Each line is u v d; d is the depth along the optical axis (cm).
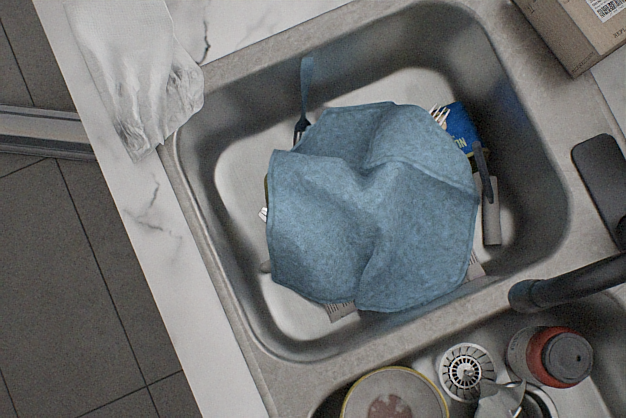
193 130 104.6
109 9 100.7
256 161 118.4
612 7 91.9
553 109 98.8
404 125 109.3
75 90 99.9
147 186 97.9
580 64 95.8
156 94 98.4
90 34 100.3
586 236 96.3
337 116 118.7
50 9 101.6
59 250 189.2
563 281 65.5
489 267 114.2
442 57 116.2
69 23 100.7
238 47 100.6
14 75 196.2
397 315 109.0
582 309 106.3
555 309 113.2
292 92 112.2
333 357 94.3
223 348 94.7
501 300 95.1
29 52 197.2
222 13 101.4
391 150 106.7
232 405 93.6
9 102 195.1
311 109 118.9
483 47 103.4
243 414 93.4
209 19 101.3
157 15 100.3
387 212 105.2
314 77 110.3
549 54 100.0
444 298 102.7
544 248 100.8
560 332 99.8
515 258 110.7
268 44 100.4
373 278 110.9
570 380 96.6
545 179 101.8
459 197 111.6
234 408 93.5
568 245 96.1
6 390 184.1
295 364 94.2
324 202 107.7
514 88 99.8
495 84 104.6
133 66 98.6
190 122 101.9
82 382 184.3
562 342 97.5
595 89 99.1
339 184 105.5
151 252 96.5
